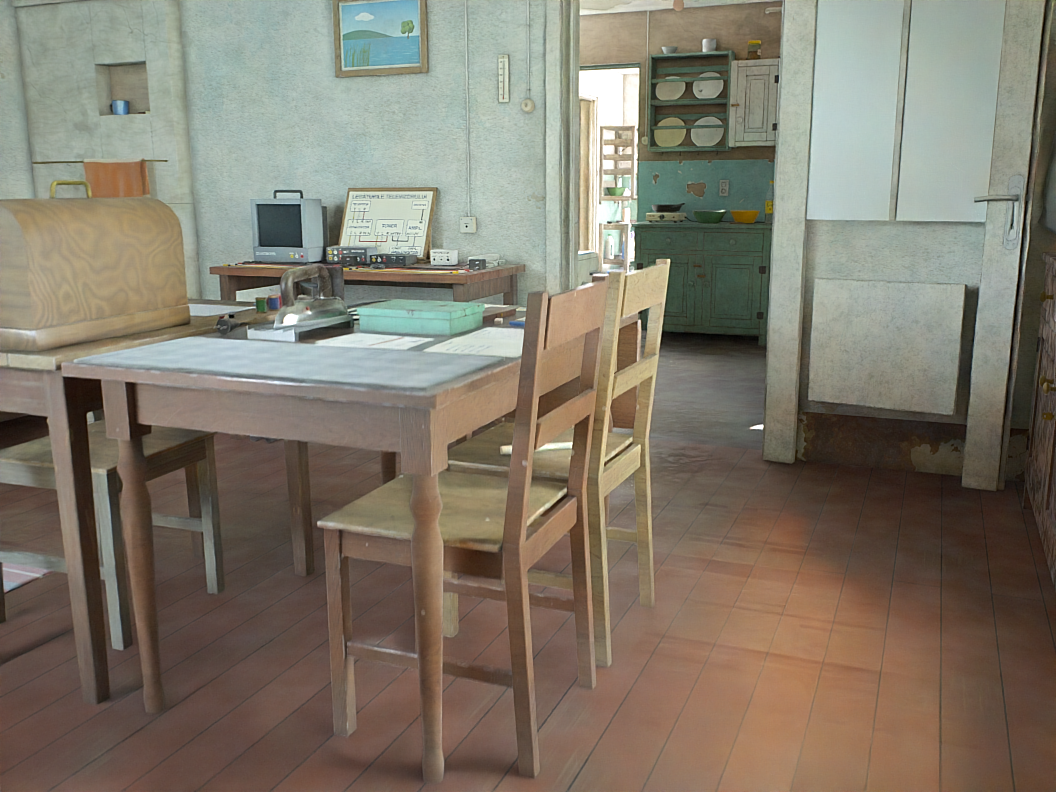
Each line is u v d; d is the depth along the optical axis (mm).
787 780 1813
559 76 3978
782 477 3696
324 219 4383
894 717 2026
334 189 4496
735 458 3956
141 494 1955
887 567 2821
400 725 2003
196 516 2881
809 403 3870
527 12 3984
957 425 3677
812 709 2058
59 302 1969
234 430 1829
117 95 4847
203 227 4818
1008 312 3362
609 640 2246
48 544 3030
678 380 5549
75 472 1985
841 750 1908
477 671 1828
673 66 7015
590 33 7194
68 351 1929
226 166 4697
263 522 3221
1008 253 3329
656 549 2968
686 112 7043
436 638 1746
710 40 6779
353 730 1979
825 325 3688
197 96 4680
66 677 2205
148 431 1951
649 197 7262
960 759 1877
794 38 3551
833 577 2751
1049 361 2927
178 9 4609
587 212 9585
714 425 4503
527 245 4190
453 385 1634
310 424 1760
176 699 2108
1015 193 3278
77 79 4806
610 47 7159
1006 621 2469
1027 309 3513
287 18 4415
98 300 2060
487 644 2356
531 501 1989
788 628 2435
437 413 1663
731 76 6664
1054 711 2046
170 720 2025
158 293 2218
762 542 3023
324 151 4477
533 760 1816
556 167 4058
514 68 4060
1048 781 1806
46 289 1937
